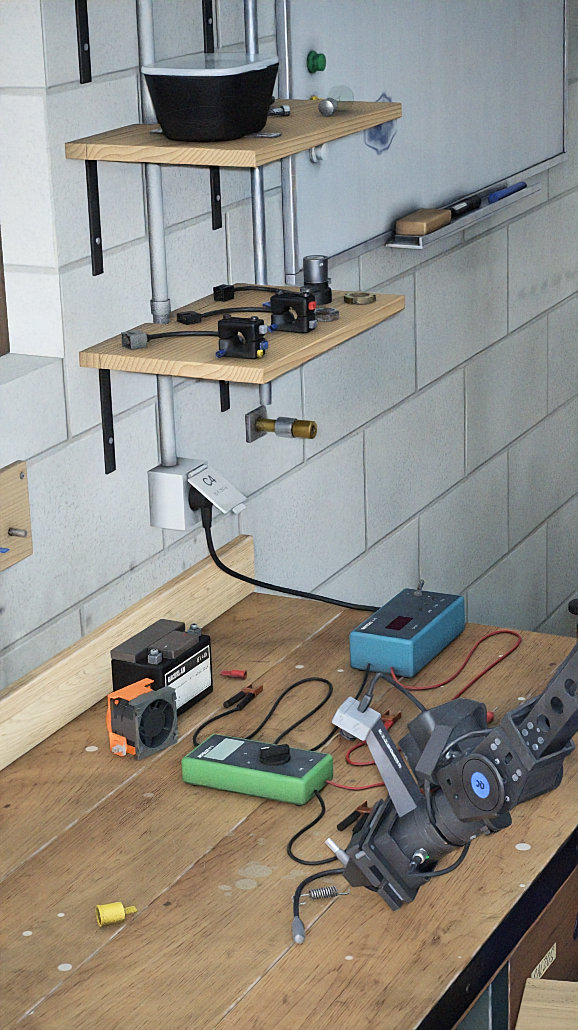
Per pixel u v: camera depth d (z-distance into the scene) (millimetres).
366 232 3084
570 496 4098
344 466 3143
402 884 1971
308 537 3059
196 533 2753
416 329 3328
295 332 2500
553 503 4013
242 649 2684
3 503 2322
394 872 1972
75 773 2353
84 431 2479
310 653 2663
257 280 2786
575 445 4091
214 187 2685
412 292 3298
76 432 2463
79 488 2483
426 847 1973
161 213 2538
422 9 3174
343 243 3019
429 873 1946
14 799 2296
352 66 2980
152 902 2072
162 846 2179
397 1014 1860
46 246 2387
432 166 3275
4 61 2340
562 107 3770
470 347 3542
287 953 1966
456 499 3563
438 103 3268
